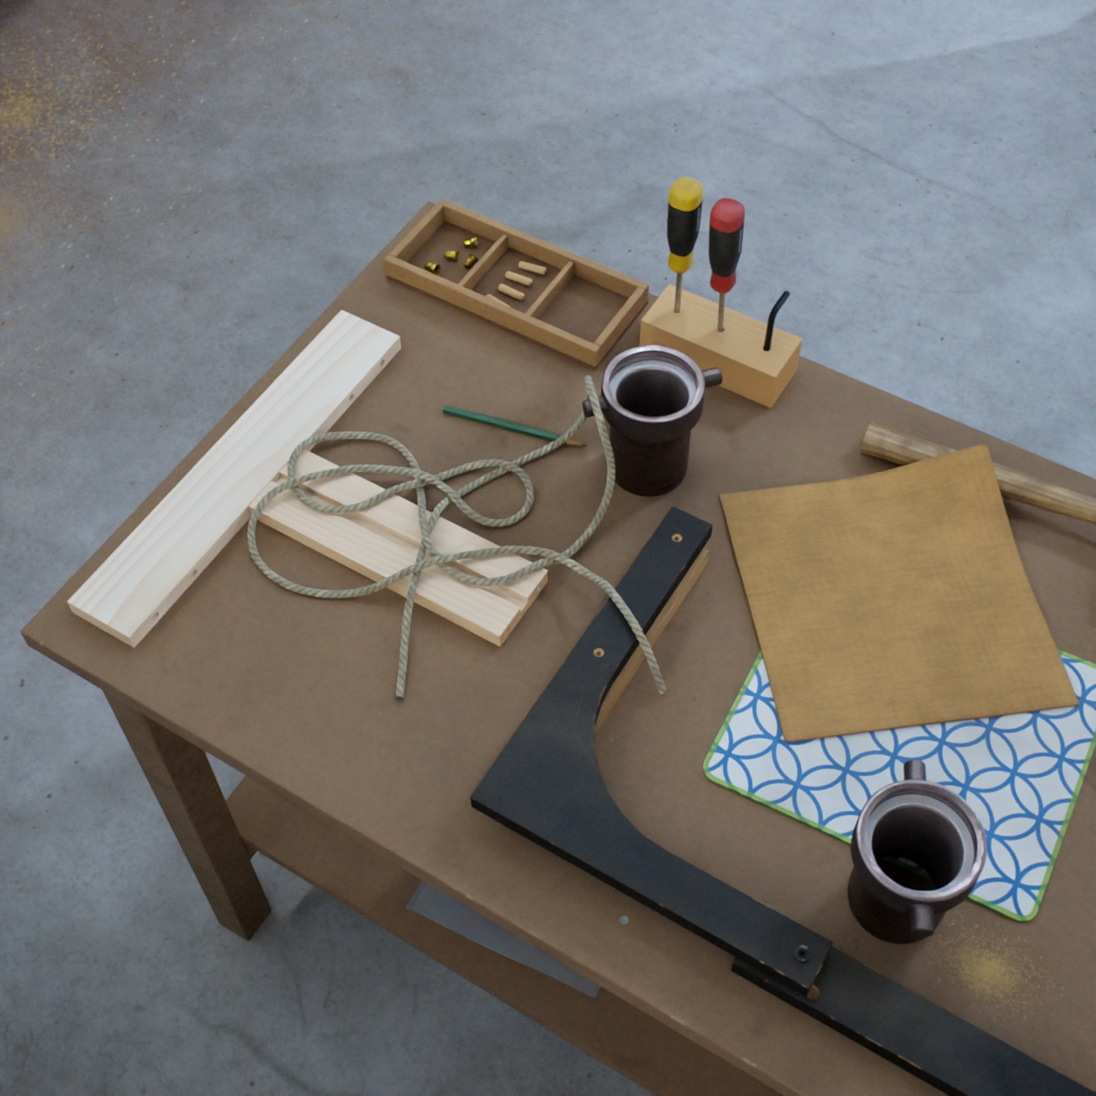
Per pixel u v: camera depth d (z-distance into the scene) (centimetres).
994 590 135.4
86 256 267.3
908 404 149.1
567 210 271.9
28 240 270.0
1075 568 137.1
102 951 192.0
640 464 139.1
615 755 126.8
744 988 114.9
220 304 259.6
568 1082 181.2
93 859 199.4
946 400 243.6
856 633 132.7
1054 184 273.4
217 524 139.7
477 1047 183.9
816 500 141.8
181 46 302.6
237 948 191.8
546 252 159.6
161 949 192.0
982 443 145.9
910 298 257.2
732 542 139.2
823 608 134.4
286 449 144.9
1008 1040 112.2
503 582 134.5
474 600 134.2
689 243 141.6
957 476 140.4
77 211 274.3
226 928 193.4
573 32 302.8
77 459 239.9
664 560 133.9
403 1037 184.8
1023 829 121.8
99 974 190.2
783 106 287.9
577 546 138.6
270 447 145.1
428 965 190.1
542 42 301.1
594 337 154.5
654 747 127.2
